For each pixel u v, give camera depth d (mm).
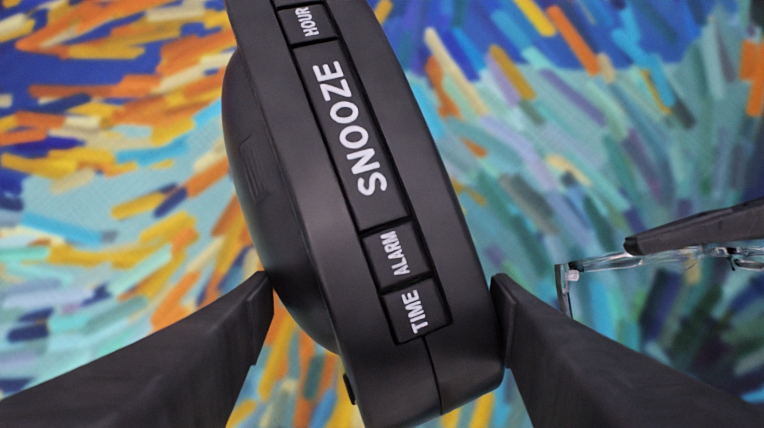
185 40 227
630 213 208
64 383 67
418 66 221
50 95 225
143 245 213
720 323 200
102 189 217
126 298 209
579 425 70
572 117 216
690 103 215
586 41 221
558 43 221
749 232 99
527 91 218
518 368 101
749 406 63
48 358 206
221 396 88
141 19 229
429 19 225
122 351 77
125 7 231
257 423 200
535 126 215
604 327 201
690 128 213
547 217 209
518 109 217
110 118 222
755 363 197
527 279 205
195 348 79
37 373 205
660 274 204
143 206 215
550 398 82
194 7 229
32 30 230
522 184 212
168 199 215
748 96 215
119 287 210
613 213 208
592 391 68
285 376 202
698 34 220
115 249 213
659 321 201
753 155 210
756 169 209
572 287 204
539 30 222
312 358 203
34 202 217
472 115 217
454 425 197
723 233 101
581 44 221
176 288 209
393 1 227
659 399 64
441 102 218
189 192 216
